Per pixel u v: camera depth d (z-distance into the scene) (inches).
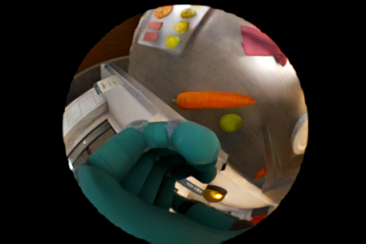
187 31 6.80
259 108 8.34
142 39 9.44
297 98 4.07
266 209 6.32
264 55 4.48
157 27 7.05
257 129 9.75
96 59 20.47
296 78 2.99
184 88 12.21
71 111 6.87
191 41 7.66
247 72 7.03
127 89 7.36
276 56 3.45
